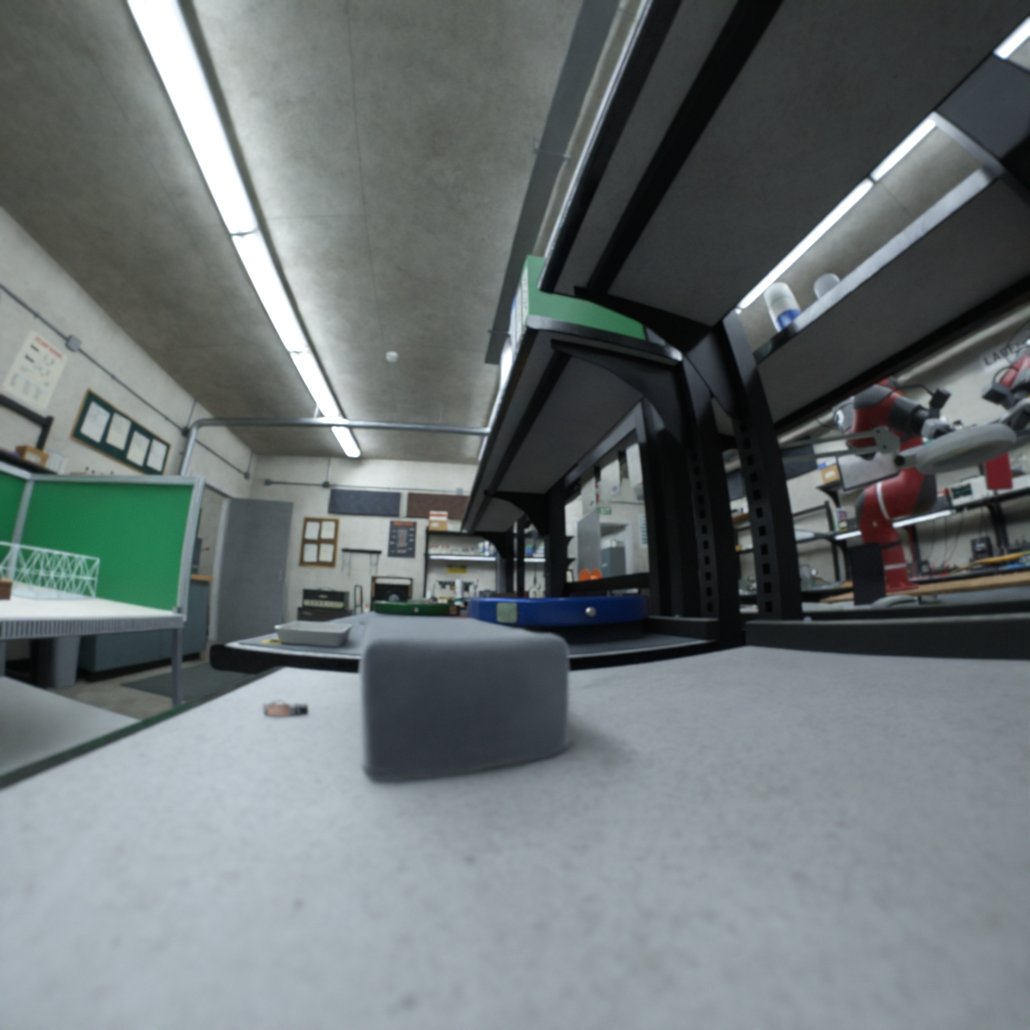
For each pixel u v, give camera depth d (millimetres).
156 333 1983
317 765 115
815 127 162
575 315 654
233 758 103
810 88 132
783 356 496
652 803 96
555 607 498
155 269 1427
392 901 53
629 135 220
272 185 1189
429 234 1692
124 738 86
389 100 908
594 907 53
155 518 1054
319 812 84
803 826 64
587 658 417
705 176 248
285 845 64
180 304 1789
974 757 56
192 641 2521
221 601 3784
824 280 501
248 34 502
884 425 576
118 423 1981
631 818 89
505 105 980
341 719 173
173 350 2239
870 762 82
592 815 93
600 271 378
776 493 400
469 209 1544
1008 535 1270
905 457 426
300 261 1736
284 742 130
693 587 673
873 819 55
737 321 474
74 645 1247
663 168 235
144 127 656
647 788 107
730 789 95
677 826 81
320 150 1077
